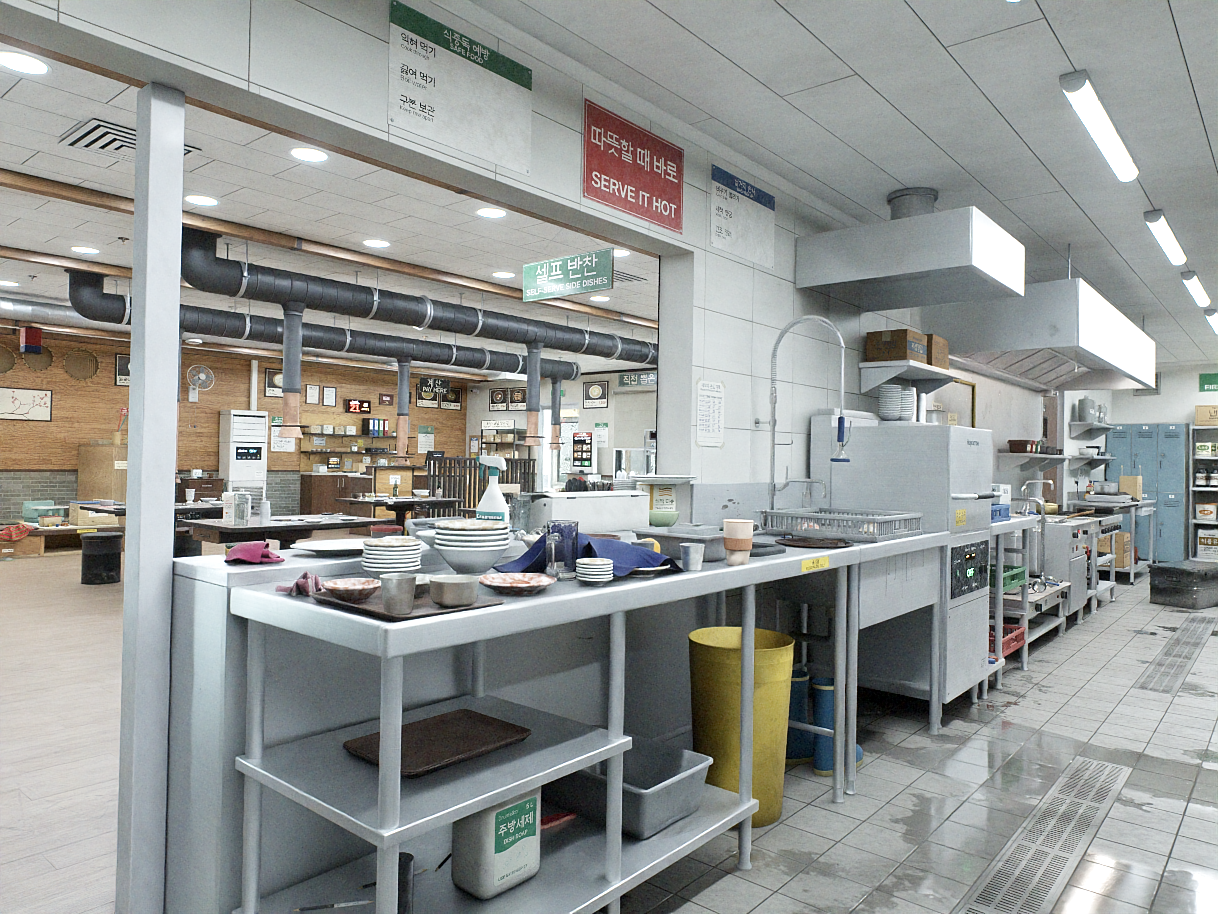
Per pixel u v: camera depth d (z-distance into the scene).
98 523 9.702
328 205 4.918
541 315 8.597
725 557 2.642
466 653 2.352
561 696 2.654
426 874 1.997
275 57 2.065
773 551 2.797
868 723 3.856
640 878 2.030
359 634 1.499
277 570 1.917
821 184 4.090
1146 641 5.804
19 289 7.701
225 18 1.969
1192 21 2.540
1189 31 2.598
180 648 1.974
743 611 2.469
